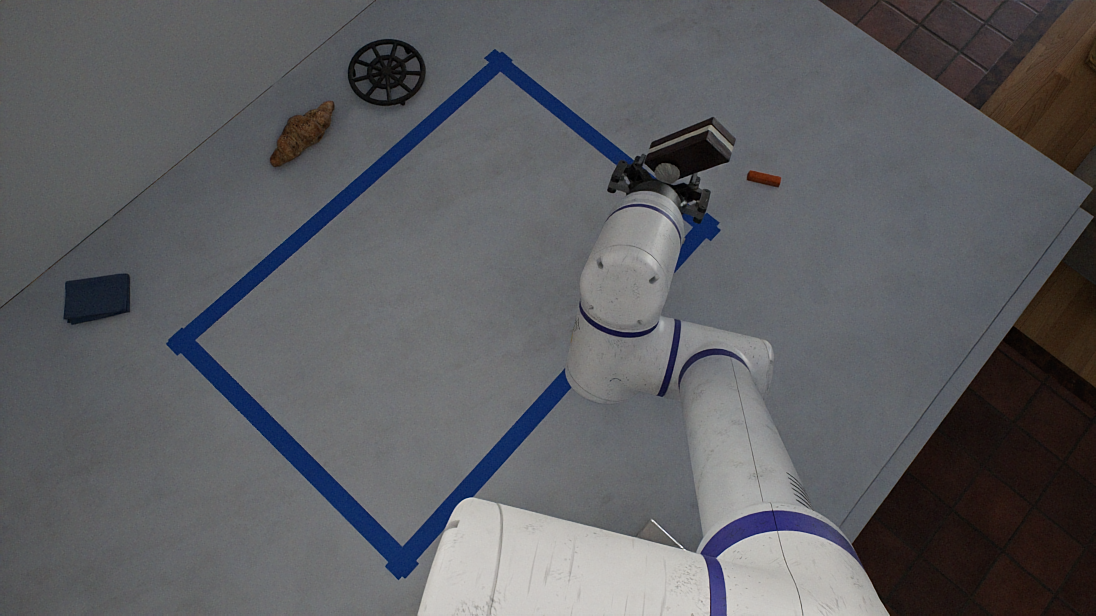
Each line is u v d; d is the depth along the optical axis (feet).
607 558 1.300
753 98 4.921
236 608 3.892
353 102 4.853
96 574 3.932
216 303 4.408
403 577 3.954
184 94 4.365
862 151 4.812
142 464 4.112
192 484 4.083
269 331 4.361
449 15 5.081
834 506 4.112
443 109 4.850
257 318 4.385
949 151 4.823
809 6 5.160
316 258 4.509
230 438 4.164
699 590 1.274
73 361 4.284
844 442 4.223
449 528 1.331
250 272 4.473
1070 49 8.492
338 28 5.010
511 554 1.272
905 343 4.413
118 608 3.883
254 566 3.958
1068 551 6.783
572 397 4.273
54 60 3.608
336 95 4.867
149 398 4.226
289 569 3.956
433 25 5.053
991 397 7.214
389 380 4.284
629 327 2.910
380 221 4.594
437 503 4.075
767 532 1.569
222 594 3.912
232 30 4.323
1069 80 8.362
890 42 8.479
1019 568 6.728
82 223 4.424
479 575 1.239
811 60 5.022
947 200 4.713
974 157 4.813
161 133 4.428
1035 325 7.452
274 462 4.128
